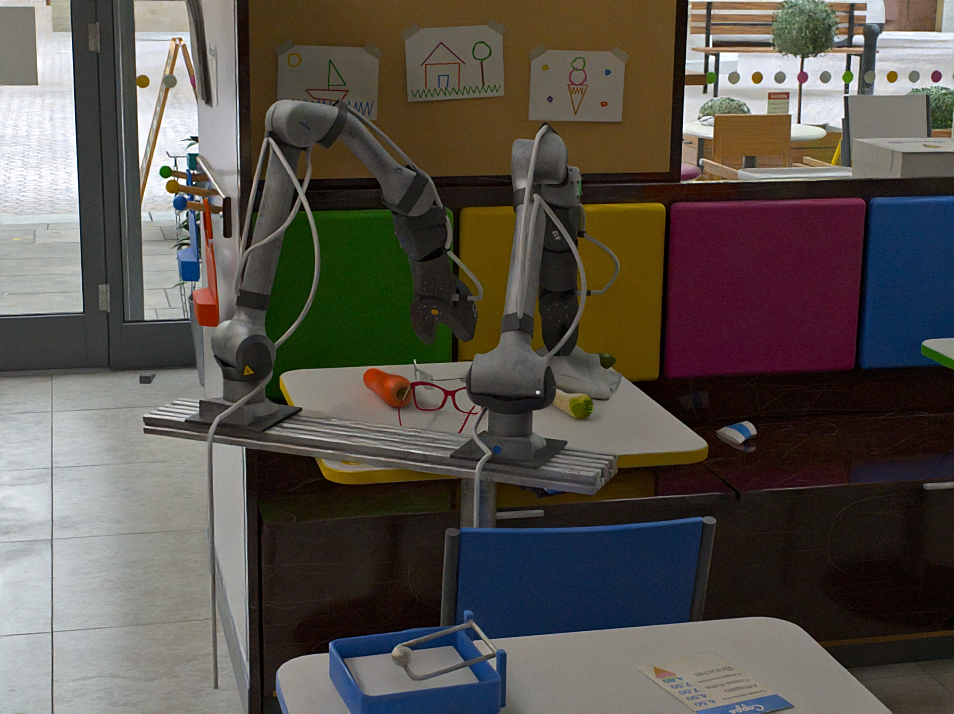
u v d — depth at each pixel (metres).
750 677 1.782
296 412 2.626
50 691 3.431
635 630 1.904
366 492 3.340
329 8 3.476
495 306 3.635
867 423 3.867
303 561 3.212
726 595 3.446
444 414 2.749
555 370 2.904
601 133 3.677
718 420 3.874
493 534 2.093
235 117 3.026
